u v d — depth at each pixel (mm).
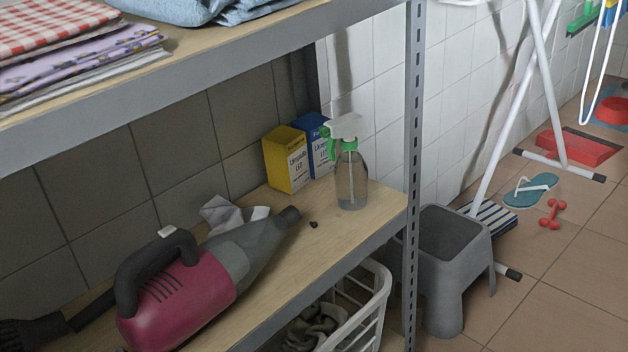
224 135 994
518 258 1592
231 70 583
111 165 847
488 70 1694
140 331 689
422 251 1331
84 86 486
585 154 1942
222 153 1006
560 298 1452
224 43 564
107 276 915
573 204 1780
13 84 447
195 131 943
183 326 718
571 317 1397
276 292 838
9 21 545
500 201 1825
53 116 461
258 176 1100
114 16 528
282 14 625
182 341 734
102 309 819
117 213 886
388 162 1451
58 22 521
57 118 464
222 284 758
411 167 945
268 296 832
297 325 1186
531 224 1714
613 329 1355
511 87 1872
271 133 1029
